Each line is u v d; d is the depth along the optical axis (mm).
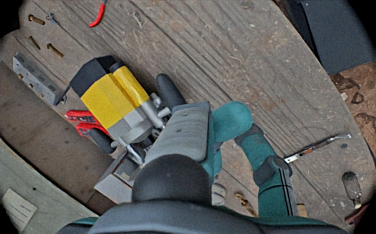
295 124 392
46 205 502
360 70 944
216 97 414
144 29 367
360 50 696
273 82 353
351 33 673
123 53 417
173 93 360
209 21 322
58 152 626
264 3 277
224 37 331
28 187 492
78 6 374
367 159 380
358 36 665
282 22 286
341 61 760
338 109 340
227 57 352
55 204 521
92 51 439
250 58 340
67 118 657
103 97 371
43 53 495
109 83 369
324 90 328
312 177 469
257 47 324
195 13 320
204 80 397
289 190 86
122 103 379
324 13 673
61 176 593
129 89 382
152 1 328
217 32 330
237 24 311
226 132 98
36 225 453
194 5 312
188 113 69
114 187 542
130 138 405
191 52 368
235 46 335
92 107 392
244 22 305
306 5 681
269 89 364
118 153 688
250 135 122
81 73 359
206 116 69
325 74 311
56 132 655
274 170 96
